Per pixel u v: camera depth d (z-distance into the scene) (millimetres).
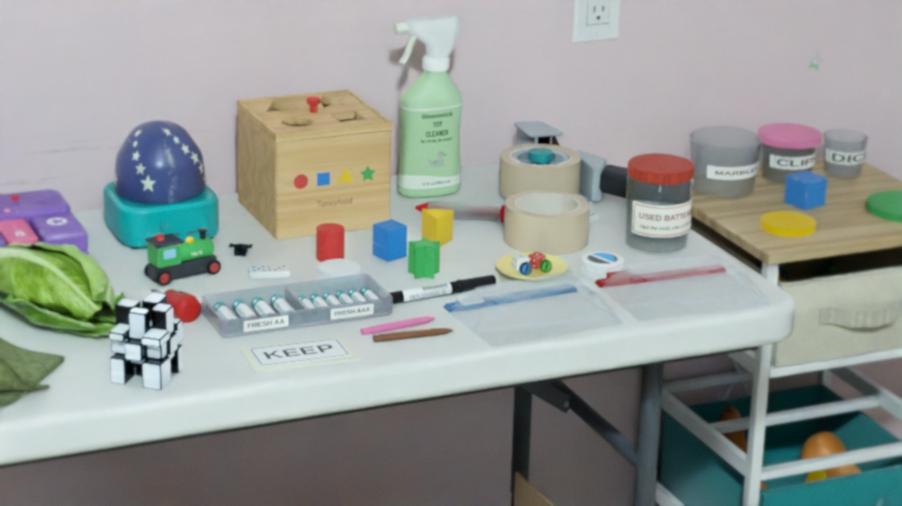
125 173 2575
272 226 2627
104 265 2529
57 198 2604
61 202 2592
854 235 2831
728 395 3210
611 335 2375
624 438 2658
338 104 2721
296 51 2771
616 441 2659
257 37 2743
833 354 2873
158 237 2463
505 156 2763
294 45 2767
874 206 2911
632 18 2952
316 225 2635
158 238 2463
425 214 2615
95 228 2644
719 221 2870
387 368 2276
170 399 2188
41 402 2171
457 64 2870
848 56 3117
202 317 2388
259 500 2978
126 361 2209
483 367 2320
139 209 2561
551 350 2348
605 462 3192
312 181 2612
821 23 3079
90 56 2664
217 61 2733
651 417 2573
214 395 2204
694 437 3067
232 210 2717
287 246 2602
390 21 2809
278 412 2238
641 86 2995
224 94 2752
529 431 2936
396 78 2841
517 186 2739
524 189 2735
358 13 2788
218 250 2584
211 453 2922
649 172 2566
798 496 2933
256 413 2228
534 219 2581
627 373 3153
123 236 2578
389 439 3028
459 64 2871
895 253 3019
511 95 2918
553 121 2958
